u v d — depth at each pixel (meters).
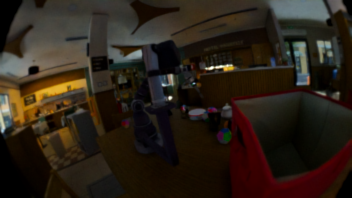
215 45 4.577
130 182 0.289
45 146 0.996
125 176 0.318
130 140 0.632
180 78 6.276
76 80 3.802
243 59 3.973
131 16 1.988
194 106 3.727
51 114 2.408
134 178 0.313
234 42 4.012
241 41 3.779
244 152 0.124
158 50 0.222
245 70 2.120
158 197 0.230
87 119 1.483
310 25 1.397
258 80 2.027
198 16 2.639
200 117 0.828
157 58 0.226
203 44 4.916
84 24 1.409
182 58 5.856
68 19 0.909
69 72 3.399
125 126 0.832
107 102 1.724
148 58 0.206
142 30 2.945
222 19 2.861
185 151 0.477
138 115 0.499
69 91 3.429
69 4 0.604
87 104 3.919
